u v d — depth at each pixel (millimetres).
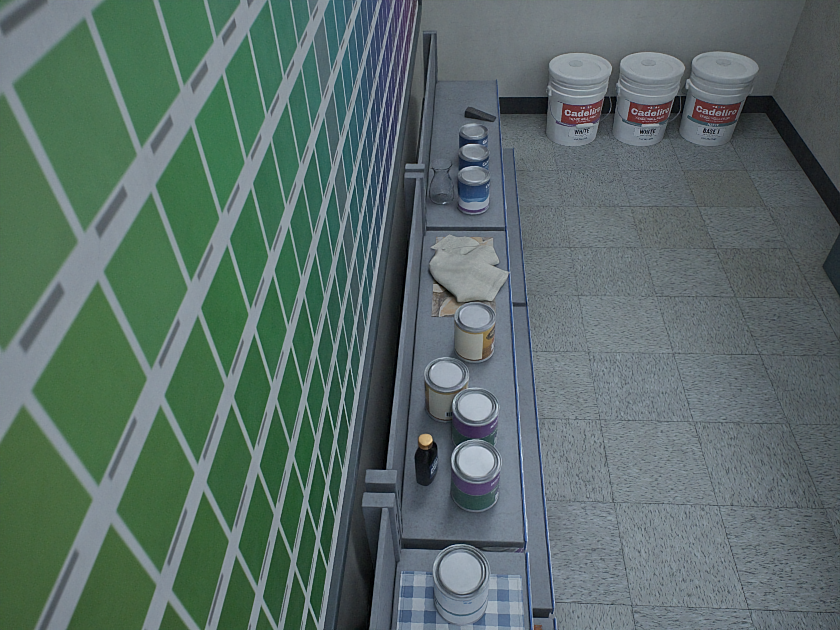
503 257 2059
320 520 956
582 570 1834
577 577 1820
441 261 2001
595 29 3353
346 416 1163
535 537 1759
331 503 1037
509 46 3435
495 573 1346
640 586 1797
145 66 414
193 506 498
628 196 3097
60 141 328
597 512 1957
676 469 2052
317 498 934
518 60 3485
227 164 560
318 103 906
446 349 1790
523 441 1976
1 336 288
